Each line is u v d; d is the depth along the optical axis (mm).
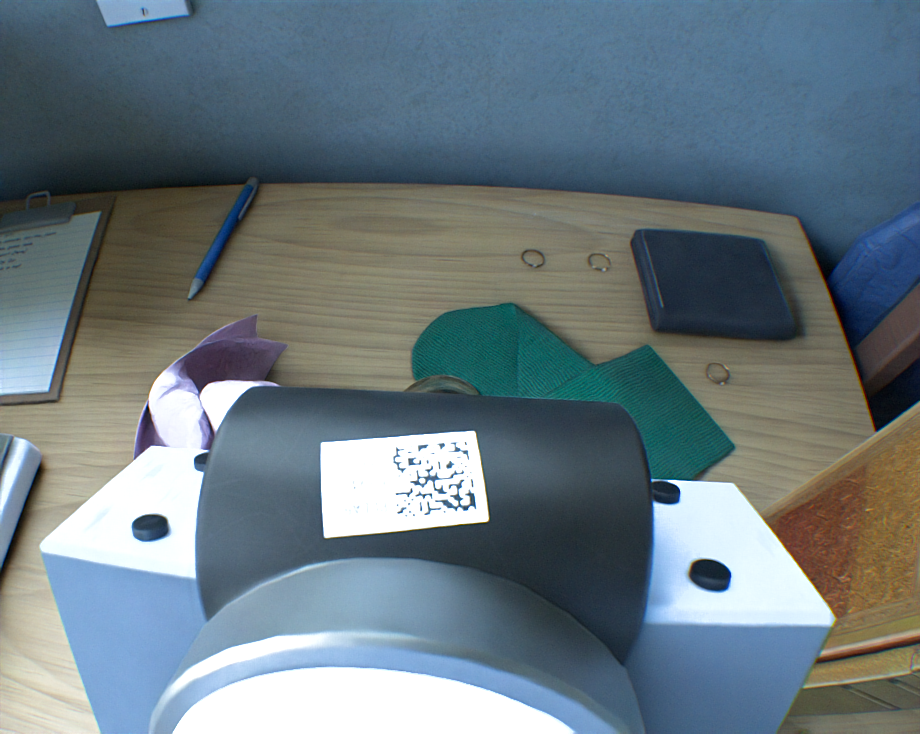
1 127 492
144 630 89
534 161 457
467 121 435
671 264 379
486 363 378
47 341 438
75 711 311
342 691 57
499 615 62
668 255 383
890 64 289
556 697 55
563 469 71
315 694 57
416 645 58
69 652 328
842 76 312
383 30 376
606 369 353
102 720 103
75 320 447
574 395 351
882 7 258
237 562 77
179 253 469
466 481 72
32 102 464
